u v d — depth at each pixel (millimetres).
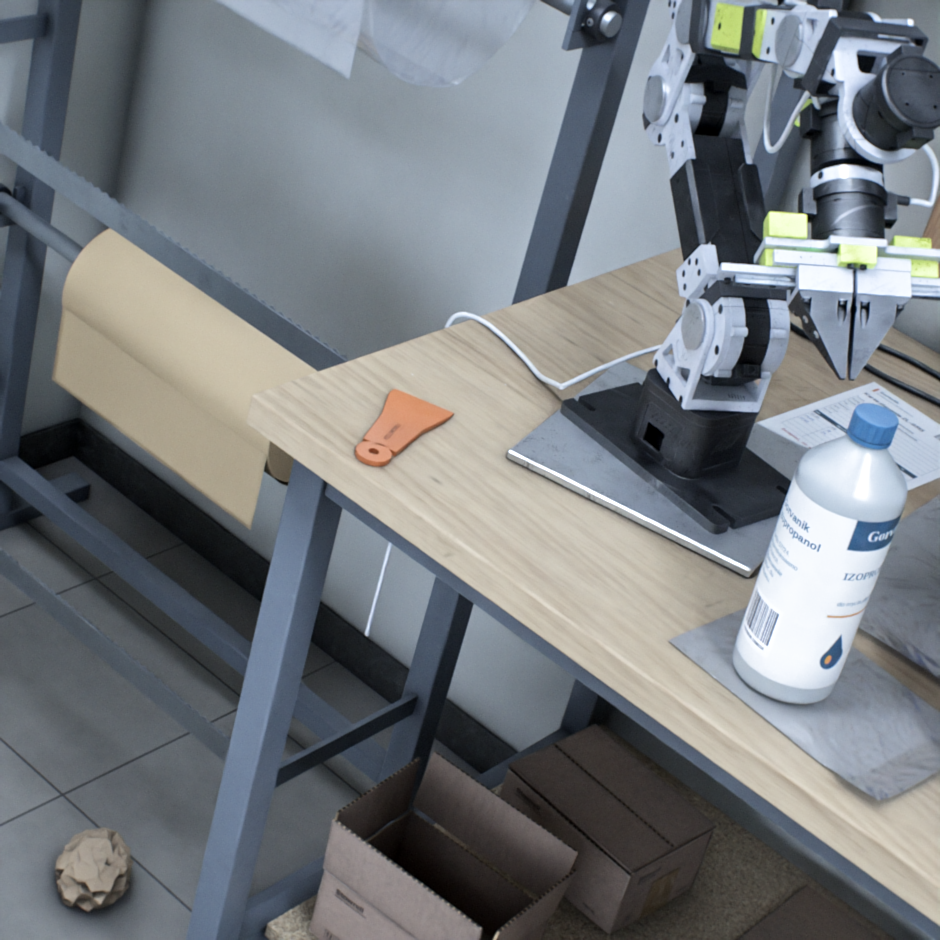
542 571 1732
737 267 1621
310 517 1912
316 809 2768
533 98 2526
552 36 2482
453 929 2113
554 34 2479
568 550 1767
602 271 2530
